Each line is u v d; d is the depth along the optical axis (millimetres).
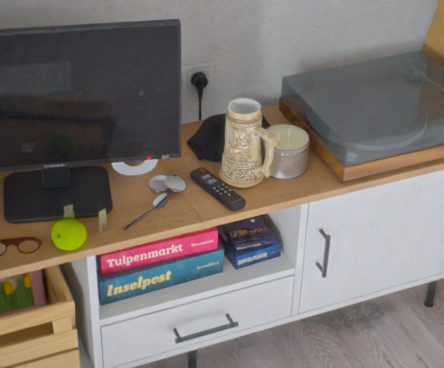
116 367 2199
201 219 2059
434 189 2291
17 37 1861
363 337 2510
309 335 2512
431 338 2513
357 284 2373
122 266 2122
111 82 1954
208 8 2255
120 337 2151
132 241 2003
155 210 2080
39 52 1888
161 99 1997
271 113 2410
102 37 1892
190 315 2200
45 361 2115
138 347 2191
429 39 2505
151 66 1948
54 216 2035
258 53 2383
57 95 1950
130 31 1895
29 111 1960
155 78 1966
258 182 2155
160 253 2141
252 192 2140
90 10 2139
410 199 2277
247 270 2245
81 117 1989
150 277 2151
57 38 1877
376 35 2499
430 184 2275
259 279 2230
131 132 2031
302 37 2409
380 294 2430
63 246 1928
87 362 2206
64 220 1937
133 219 2053
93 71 1932
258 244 2242
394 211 2278
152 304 2146
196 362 2365
